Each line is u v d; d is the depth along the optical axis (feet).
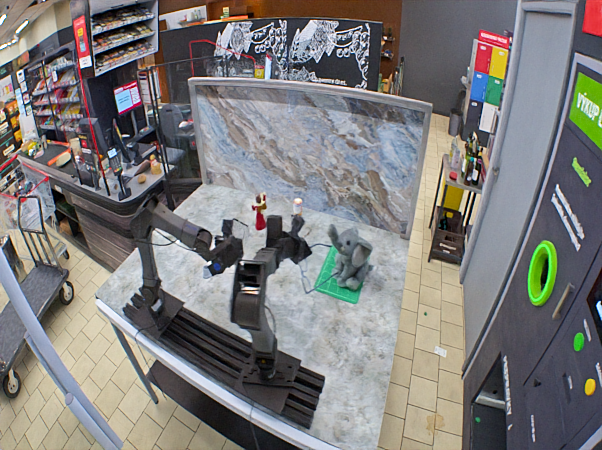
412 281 8.598
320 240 5.124
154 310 3.625
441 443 5.219
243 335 3.741
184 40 15.352
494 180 6.625
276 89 4.923
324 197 5.550
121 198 6.692
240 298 2.214
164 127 10.603
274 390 3.048
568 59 2.867
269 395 3.004
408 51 19.594
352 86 13.009
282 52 13.528
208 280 4.436
